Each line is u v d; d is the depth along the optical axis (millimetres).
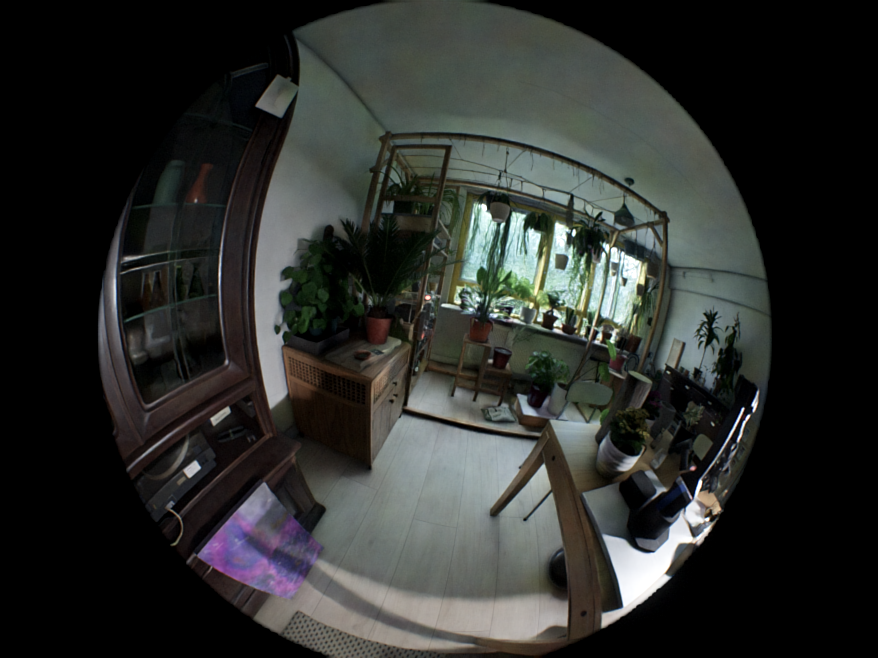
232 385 380
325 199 994
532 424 1764
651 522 133
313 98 436
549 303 2374
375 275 970
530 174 1561
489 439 1558
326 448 1156
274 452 482
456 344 2830
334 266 946
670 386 1496
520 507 924
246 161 218
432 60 375
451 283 2679
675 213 728
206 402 281
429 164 1824
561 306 2325
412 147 1184
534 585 382
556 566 441
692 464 248
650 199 866
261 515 295
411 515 843
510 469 1248
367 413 950
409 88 645
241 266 358
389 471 1120
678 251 1218
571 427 652
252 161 234
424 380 2360
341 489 898
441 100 766
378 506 858
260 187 309
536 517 836
